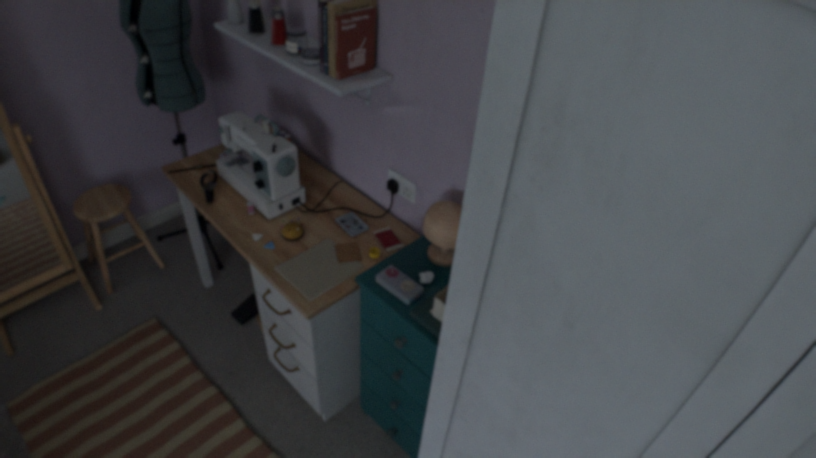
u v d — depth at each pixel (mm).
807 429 529
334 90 1571
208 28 2524
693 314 599
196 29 2548
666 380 671
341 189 2105
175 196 2984
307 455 1987
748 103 456
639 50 515
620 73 542
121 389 2119
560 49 582
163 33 1985
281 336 1957
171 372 2213
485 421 1064
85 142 2419
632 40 515
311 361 1823
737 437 609
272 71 2234
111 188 2493
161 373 2204
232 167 2040
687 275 585
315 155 2271
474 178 769
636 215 603
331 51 1566
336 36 1522
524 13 586
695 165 523
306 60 1678
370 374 1867
